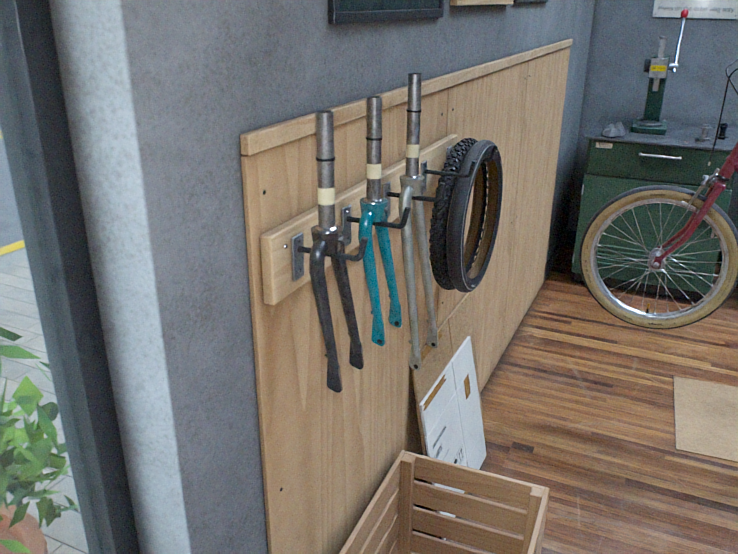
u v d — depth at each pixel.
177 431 0.896
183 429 0.907
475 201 1.872
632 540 1.910
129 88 0.719
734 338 3.057
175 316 0.852
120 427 0.937
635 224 3.358
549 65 2.768
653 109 3.483
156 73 0.749
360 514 1.587
